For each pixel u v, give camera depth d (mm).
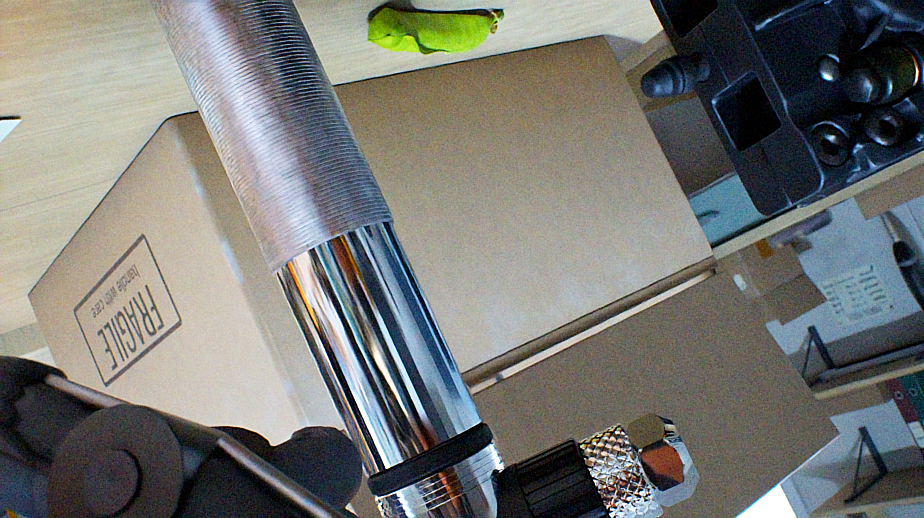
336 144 200
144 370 377
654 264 425
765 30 306
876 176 2191
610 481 189
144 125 318
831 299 3129
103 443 92
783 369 432
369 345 192
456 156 383
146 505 89
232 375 330
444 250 363
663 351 402
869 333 3064
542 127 416
